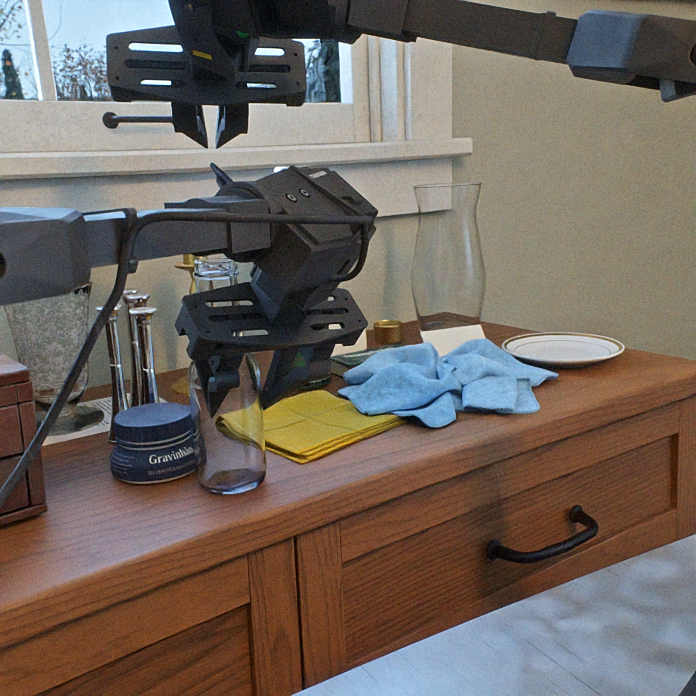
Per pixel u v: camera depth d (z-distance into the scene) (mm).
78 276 314
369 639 770
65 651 586
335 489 693
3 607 544
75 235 314
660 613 669
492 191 1444
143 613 617
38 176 950
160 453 720
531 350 1091
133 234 359
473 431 816
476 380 897
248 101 629
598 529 878
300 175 510
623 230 1678
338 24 498
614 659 613
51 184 984
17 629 550
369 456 761
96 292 1052
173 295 1115
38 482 661
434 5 478
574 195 1573
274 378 685
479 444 789
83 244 330
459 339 1097
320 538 706
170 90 621
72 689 602
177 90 621
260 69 652
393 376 873
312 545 702
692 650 623
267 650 691
